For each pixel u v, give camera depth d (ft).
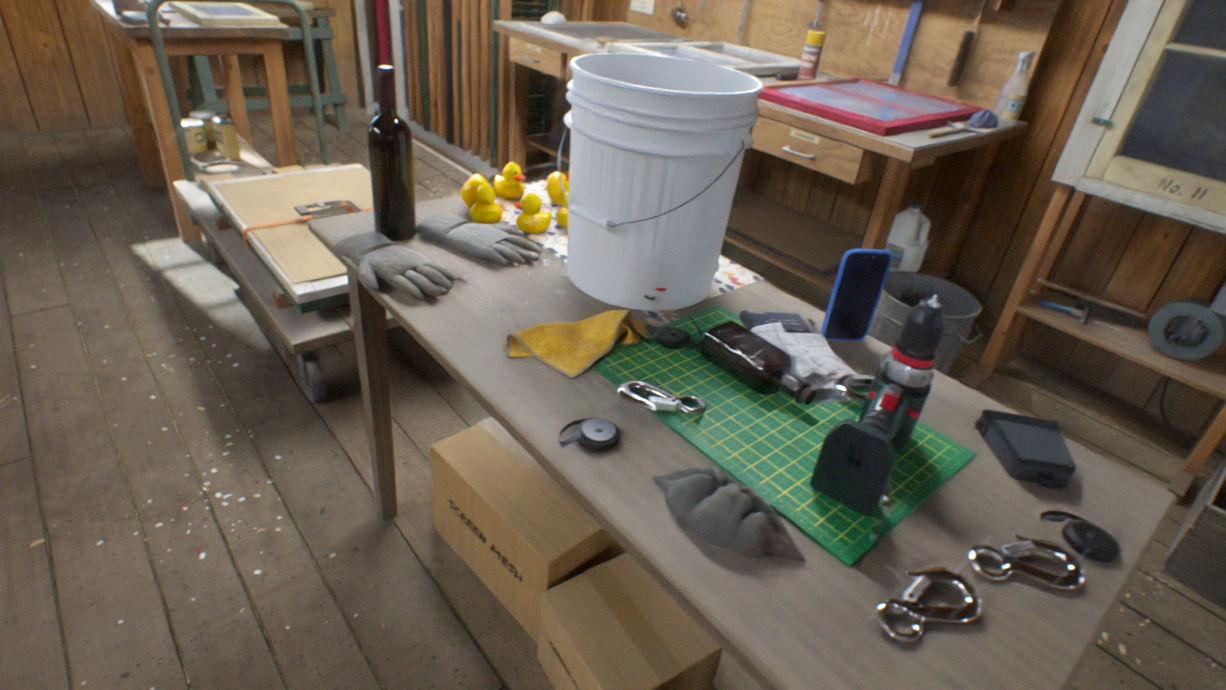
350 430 6.228
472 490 4.617
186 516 5.192
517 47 10.467
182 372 6.712
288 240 6.281
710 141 3.188
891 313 6.742
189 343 7.145
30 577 4.614
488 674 4.353
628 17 12.269
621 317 3.265
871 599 2.140
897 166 6.555
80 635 4.303
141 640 4.315
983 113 7.270
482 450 4.933
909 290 7.389
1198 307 6.588
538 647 4.420
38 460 5.529
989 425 2.900
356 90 15.654
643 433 2.738
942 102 8.057
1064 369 8.487
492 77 11.871
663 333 3.345
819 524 2.383
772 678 1.883
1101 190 6.545
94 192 10.244
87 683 4.054
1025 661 2.002
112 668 4.145
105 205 9.886
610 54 3.748
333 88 13.896
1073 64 7.609
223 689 4.103
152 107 8.200
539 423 2.725
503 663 4.430
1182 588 5.594
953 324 6.509
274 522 5.232
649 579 4.332
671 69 3.876
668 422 2.797
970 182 8.126
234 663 4.247
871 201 9.904
